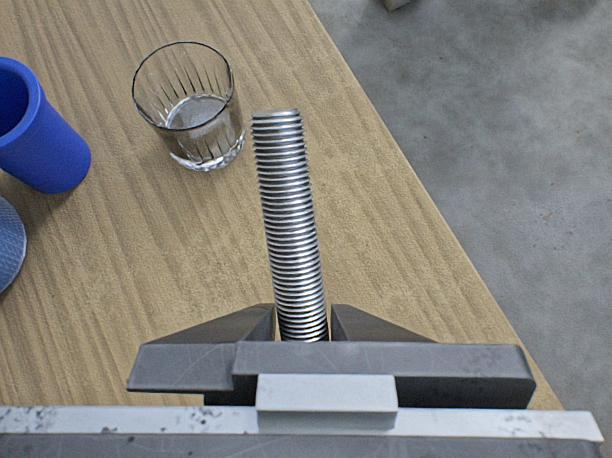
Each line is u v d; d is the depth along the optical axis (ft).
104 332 1.438
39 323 1.452
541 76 4.931
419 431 0.270
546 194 4.565
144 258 1.500
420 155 4.720
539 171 4.634
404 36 5.120
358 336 0.348
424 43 5.088
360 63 5.041
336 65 1.681
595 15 5.120
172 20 1.755
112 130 1.633
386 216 1.516
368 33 5.145
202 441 0.263
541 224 4.482
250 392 0.289
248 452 0.259
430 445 0.262
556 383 4.080
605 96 4.843
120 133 1.629
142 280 1.480
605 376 4.086
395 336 0.353
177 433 0.267
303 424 0.270
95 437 0.265
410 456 0.258
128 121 1.641
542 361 4.134
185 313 1.447
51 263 1.505
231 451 0.259
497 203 4.554
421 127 4.807
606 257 4.376
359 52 5.080
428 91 4.922
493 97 4.879
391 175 1.556
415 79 4.966
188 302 1.456
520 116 4.808
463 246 4.444
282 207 0.531
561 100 4.845
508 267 4.376
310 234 0.547
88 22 1.763
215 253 1.498
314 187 1.552
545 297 4.289
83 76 1.698
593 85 4.882
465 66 4.992
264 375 0.278
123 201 1.557
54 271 1.497
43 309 1.464
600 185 4.575
